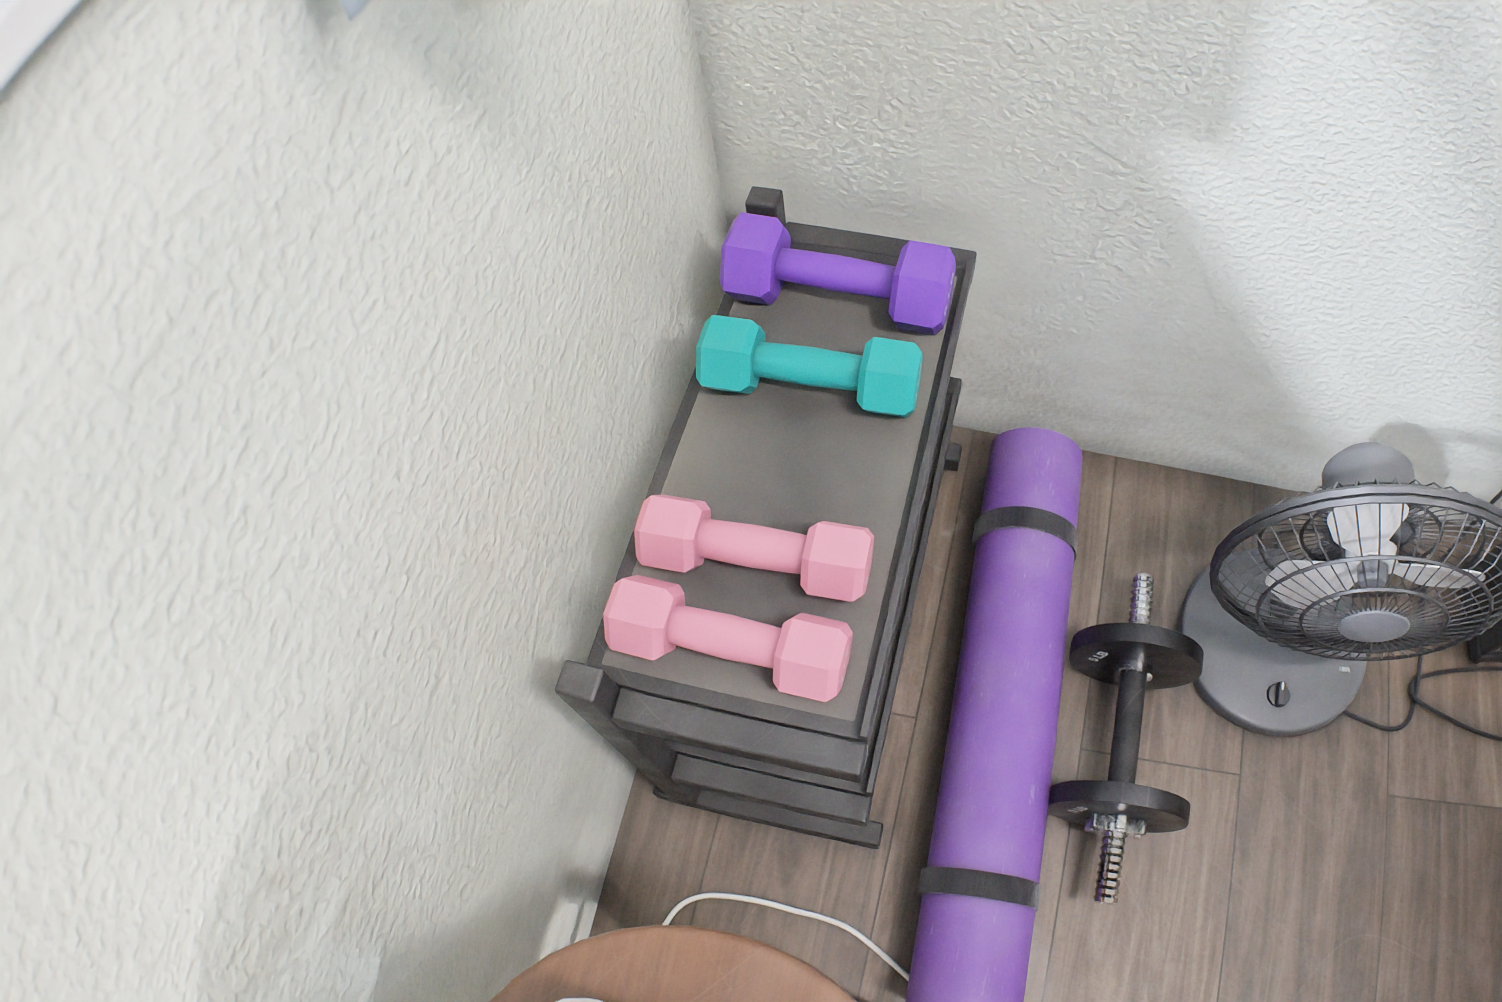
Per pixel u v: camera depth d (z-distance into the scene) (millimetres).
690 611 635
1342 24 615
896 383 716
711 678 651
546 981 492
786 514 715
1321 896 916
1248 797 970
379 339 427
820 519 714
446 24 414
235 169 302
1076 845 943
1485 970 869
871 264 776
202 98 274
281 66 311
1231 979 875
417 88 407
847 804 804
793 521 713
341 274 386
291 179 337
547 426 636
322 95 341
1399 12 592
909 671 1030
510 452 589
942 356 792
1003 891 813
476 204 488
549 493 658
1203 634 1037
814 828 920
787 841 935
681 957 505
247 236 319
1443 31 594
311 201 353
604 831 888
